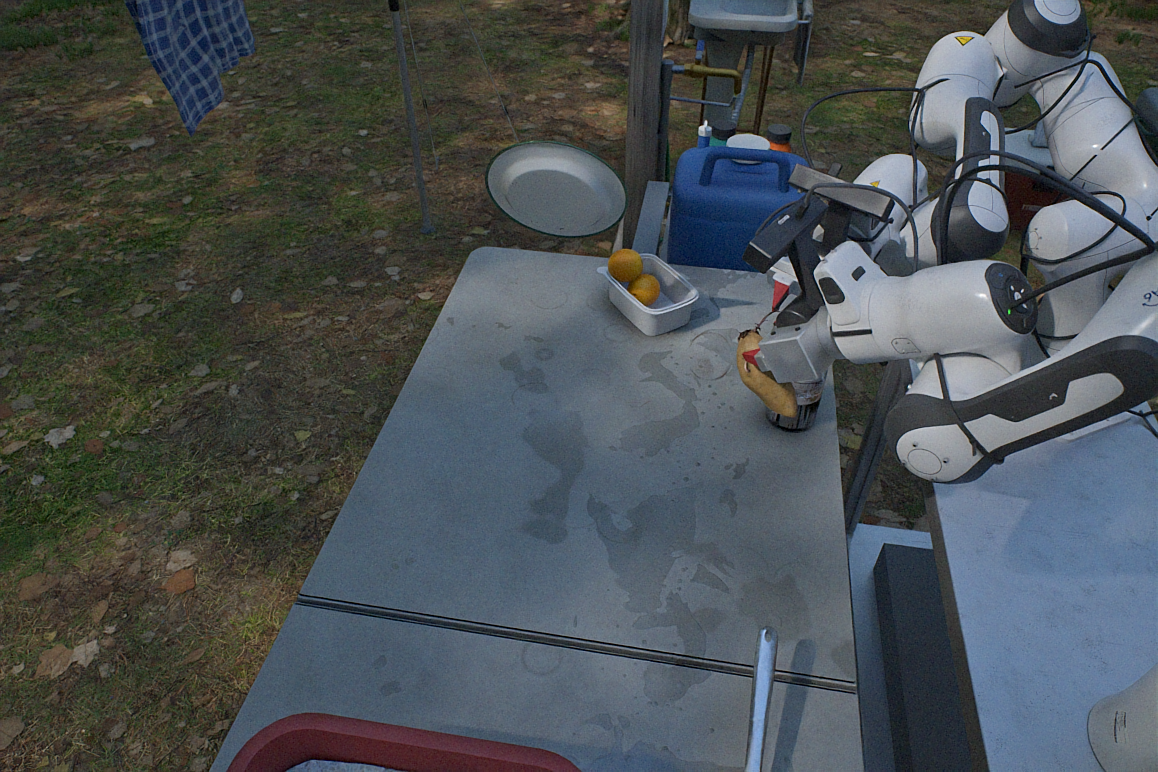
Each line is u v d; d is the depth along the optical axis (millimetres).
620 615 1105
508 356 1508
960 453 750
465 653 1063
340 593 1131
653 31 2270
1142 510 1219
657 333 1549
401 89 4248
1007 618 1085
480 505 1247
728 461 1313
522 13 5121
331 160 3661
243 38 1848
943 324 770
